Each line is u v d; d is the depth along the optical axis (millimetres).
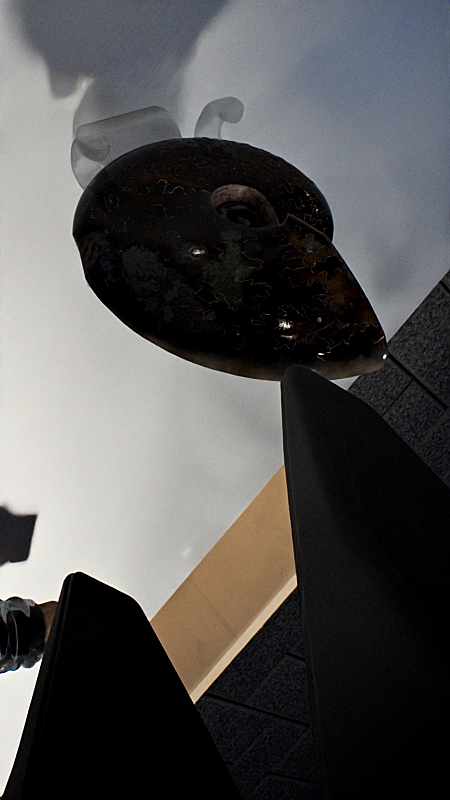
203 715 1389
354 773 66
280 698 1470
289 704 1493
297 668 1449
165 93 222
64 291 237
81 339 247
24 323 236
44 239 227
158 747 126
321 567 83
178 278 176
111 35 209
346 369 169
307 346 169
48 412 254
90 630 133
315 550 85
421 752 62
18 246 224
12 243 223
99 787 118
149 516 295
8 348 238
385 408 1225
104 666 130
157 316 173
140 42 213
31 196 219
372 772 65
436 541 94
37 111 210
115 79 215
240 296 172
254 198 196
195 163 199
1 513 265
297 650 1422
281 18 227
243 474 306
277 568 638
